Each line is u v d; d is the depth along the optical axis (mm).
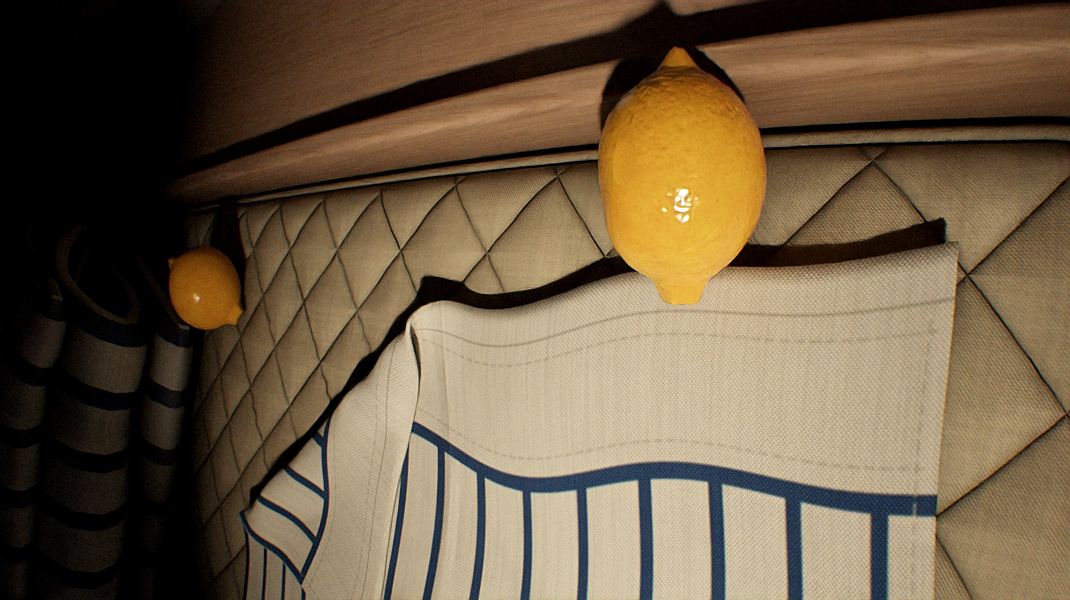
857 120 192
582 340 235
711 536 192
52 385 404
